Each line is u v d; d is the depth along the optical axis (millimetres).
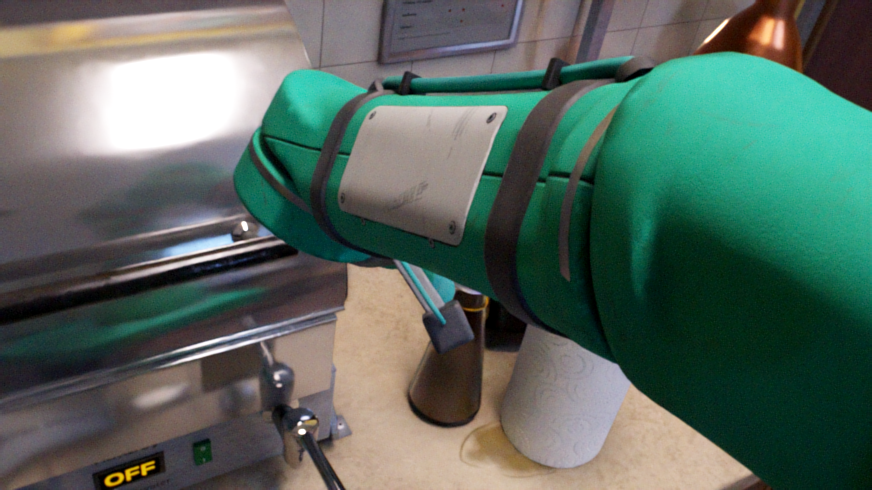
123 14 625
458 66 1280
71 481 710
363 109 352
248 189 410
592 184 193
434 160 278
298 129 387
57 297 524
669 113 177
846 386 143
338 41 1142
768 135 164
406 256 303
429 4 1173
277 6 678
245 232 625
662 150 174
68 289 527
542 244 205
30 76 573
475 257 246
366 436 896
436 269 284
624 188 178
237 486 827
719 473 930
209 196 616
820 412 149
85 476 714
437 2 1177
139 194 592
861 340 139
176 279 560
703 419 178
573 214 194
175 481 782
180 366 656
